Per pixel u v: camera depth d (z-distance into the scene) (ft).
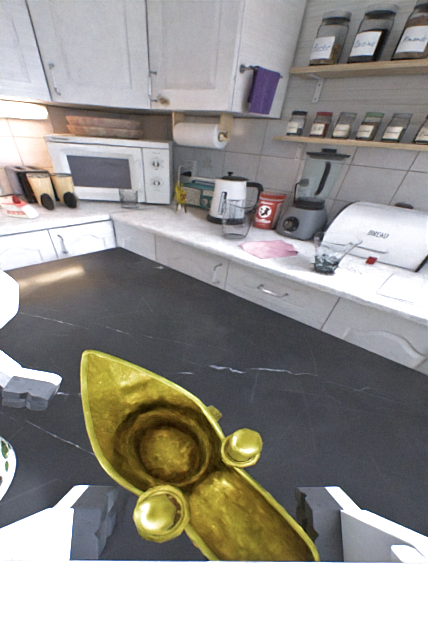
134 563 0.181
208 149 4.739
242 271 3.252
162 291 2.792
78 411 1.567
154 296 2.699
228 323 2.387
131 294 2.705
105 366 0.411
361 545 0.258
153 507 0.203
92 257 3.406
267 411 1.644
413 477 1.366
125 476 0.342
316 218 3.456
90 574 0.170
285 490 1.280
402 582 0.164
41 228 3.643
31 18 3.178
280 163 4.121
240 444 0.238
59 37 3.265
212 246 3.242
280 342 2.208
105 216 4.162
